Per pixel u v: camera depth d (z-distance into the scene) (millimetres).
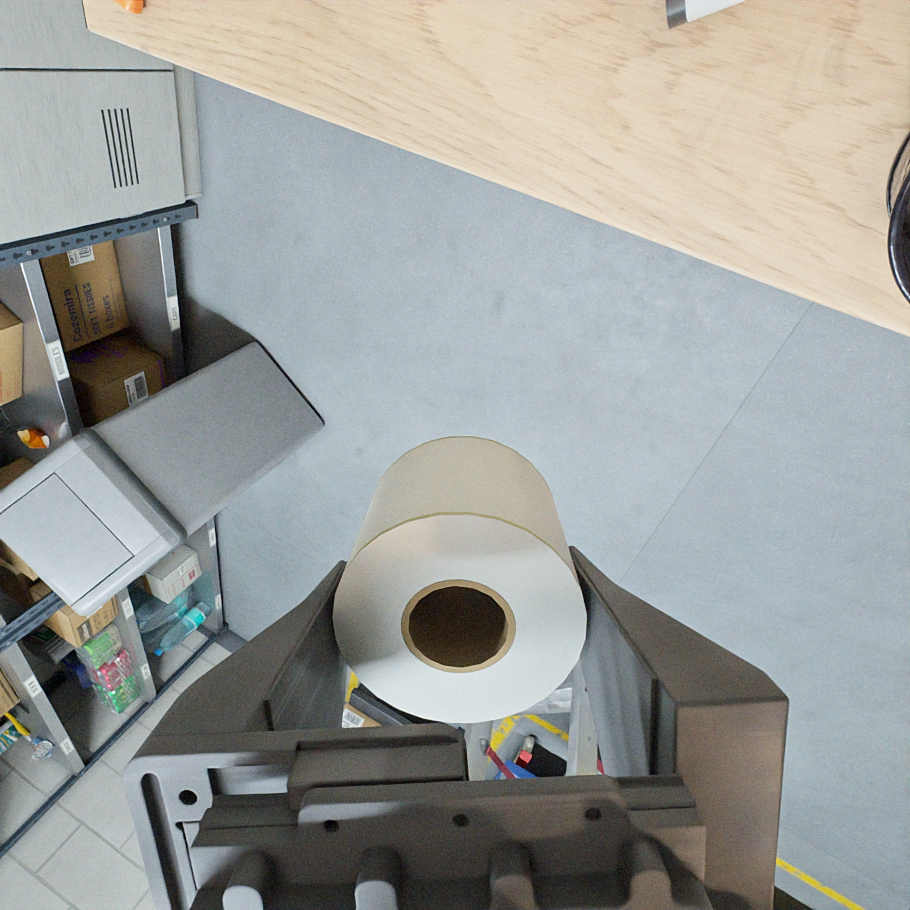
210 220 1606
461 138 335
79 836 2271
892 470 1155
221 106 1397
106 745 2507
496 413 1520
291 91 366
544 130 313
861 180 265
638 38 274
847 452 1175
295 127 1339
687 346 1206
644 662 113
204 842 88
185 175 1491
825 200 275
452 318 1426
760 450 1254
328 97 357
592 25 279
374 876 81
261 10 347
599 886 84
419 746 96
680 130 285
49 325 1368
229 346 1852
